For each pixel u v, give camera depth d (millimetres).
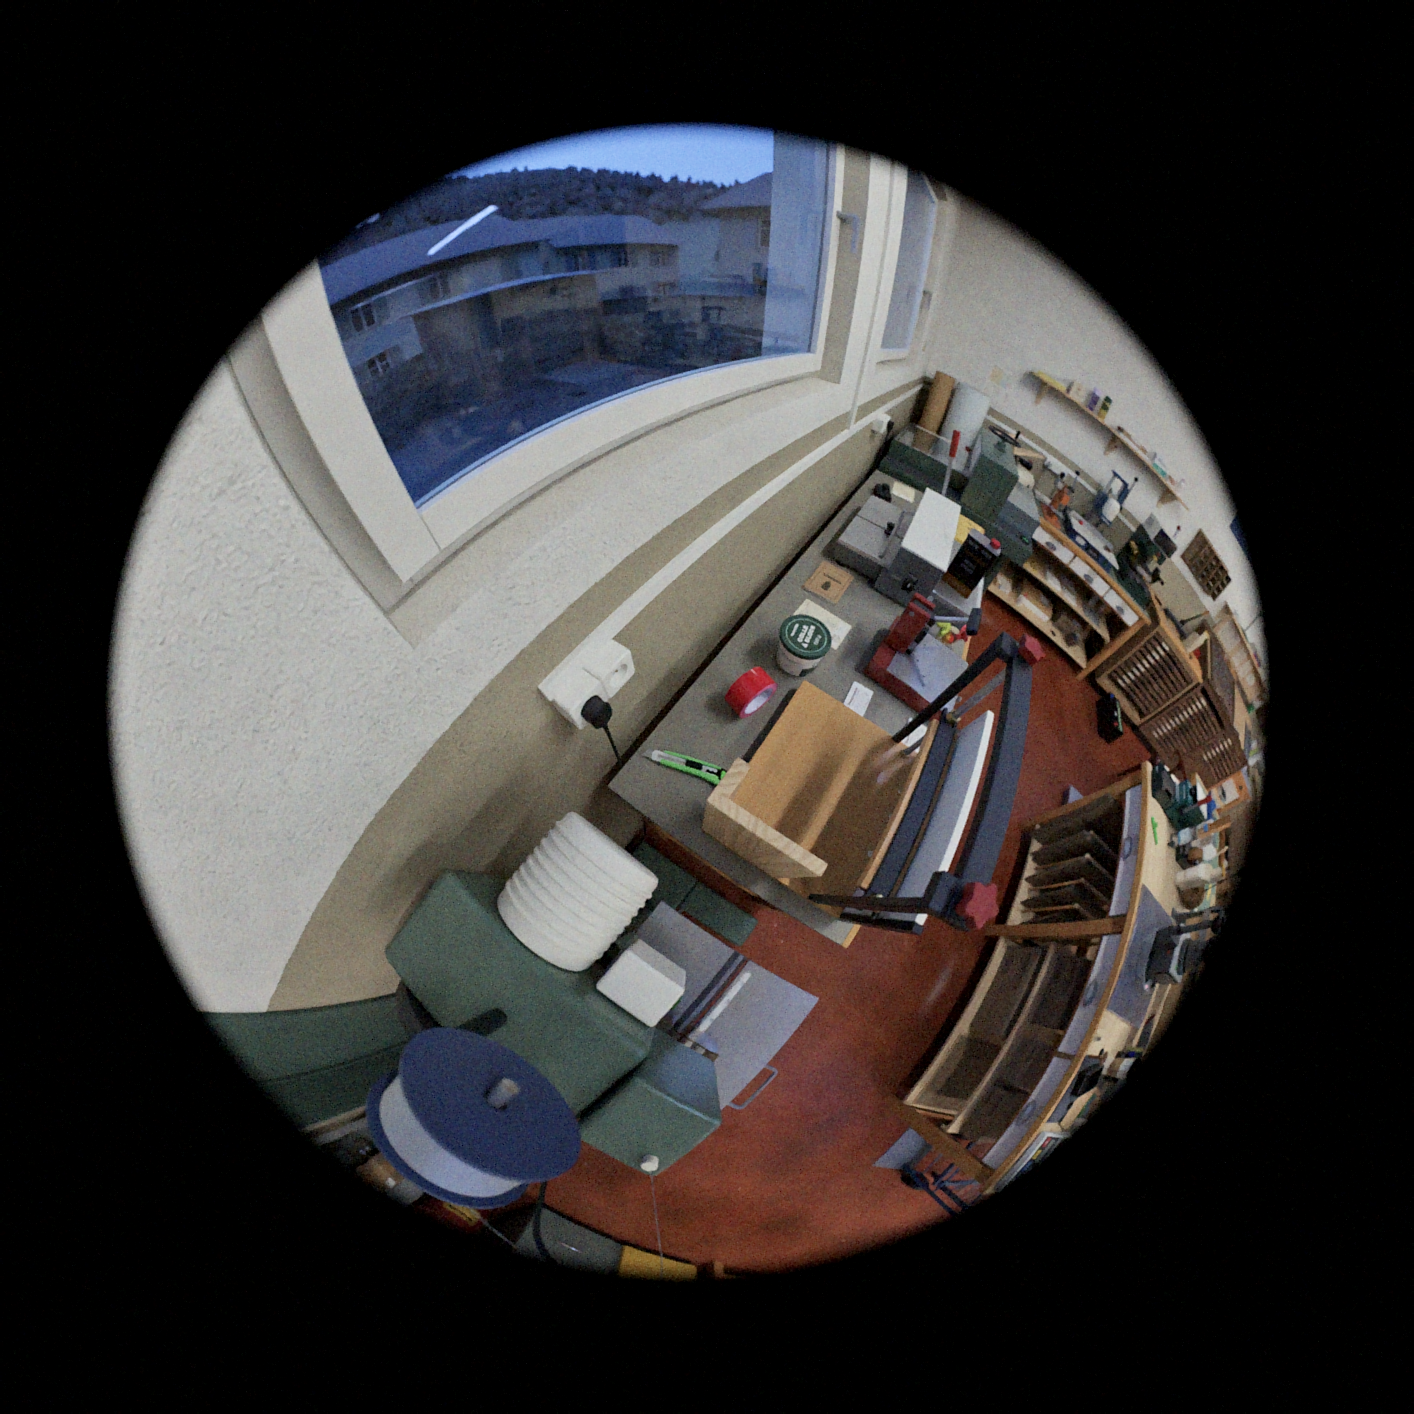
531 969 286
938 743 543
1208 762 856
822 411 702
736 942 1263
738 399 556
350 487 178
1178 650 958
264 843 175
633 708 792
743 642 913
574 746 657
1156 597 1115
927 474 1366
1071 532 1353
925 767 525
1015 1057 561
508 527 358
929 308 874
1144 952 322
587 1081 227
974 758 464
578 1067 234
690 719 818
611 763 856
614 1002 316
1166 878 434
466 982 270
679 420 492
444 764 387
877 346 706
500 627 365
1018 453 1303
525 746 523
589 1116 196
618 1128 186
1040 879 1108
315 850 240
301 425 120
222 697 117
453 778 413
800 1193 567
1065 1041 367
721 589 835
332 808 252
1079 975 580
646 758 777
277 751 178
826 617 953
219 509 69
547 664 470
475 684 375
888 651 824
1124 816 724
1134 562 1077
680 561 585
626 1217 484
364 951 349
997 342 1013
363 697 250
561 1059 238
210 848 111
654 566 554
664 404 407
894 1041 1016
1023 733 325
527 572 354
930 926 1272
